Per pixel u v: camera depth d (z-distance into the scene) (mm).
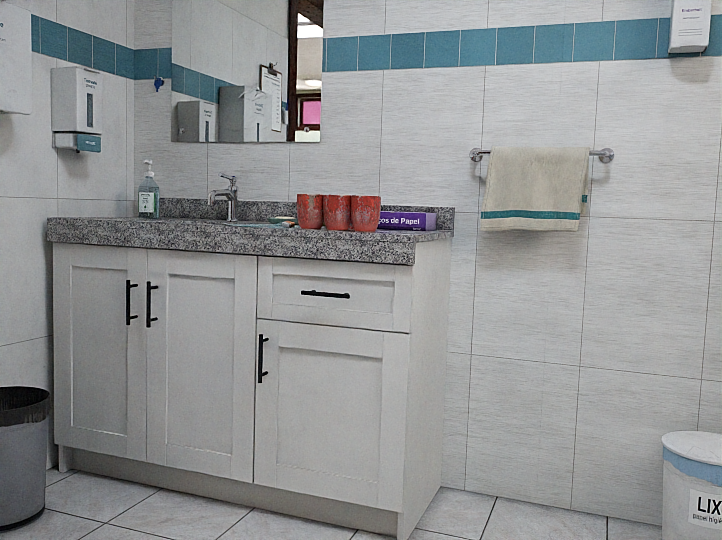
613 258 1950
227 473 1945
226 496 2022
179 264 1950
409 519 1837
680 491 1708
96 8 2290
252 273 1867
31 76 1896
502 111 2030
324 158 2245
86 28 2253
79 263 2080
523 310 2052
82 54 2242
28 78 1886
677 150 1871
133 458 2061
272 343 1861
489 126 2047
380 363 1762
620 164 1925
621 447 1981
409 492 1819
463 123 2074
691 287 1884
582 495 2031
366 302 1763
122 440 2071
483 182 2066
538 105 1992
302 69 2242
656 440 1946
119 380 2068
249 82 2314
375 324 1750
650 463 1956
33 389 1968
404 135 2143
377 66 2156
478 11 2033
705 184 1853
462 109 2072
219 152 2385
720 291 1859
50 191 2152
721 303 1860
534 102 1996
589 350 1993
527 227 1935
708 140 1842
